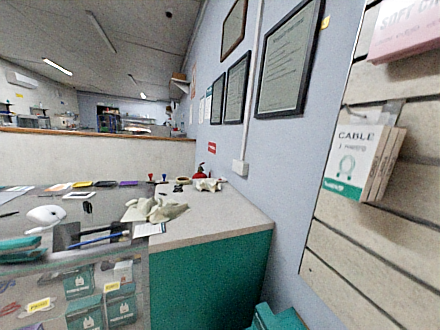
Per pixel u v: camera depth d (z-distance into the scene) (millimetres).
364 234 311
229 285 575
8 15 2240
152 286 452
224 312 603
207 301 553
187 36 2370
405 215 267
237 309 629
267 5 627
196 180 973
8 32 2713
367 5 308
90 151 1608
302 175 471
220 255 521
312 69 439
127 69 4055
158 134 3952
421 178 242
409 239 254
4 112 3971
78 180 1631
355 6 341
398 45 232
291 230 511
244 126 775
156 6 1829
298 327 444
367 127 237
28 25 2447
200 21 1700
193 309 537
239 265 569
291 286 511
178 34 2339
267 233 583
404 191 259
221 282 555
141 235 443
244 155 798
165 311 493
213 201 705
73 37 2690
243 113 804
